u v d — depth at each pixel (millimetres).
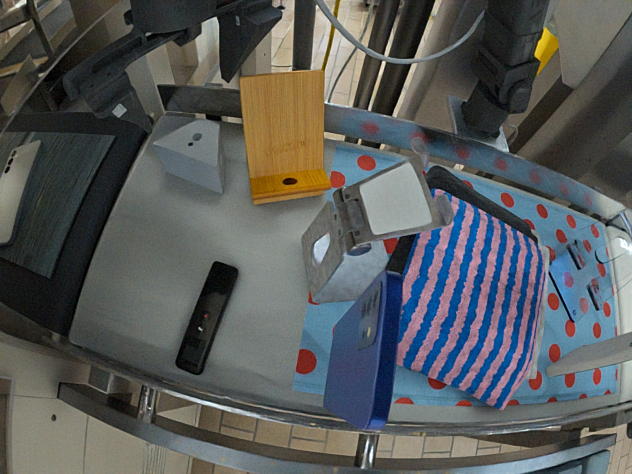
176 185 337
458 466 254
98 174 332
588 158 450
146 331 271
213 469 915
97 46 499
